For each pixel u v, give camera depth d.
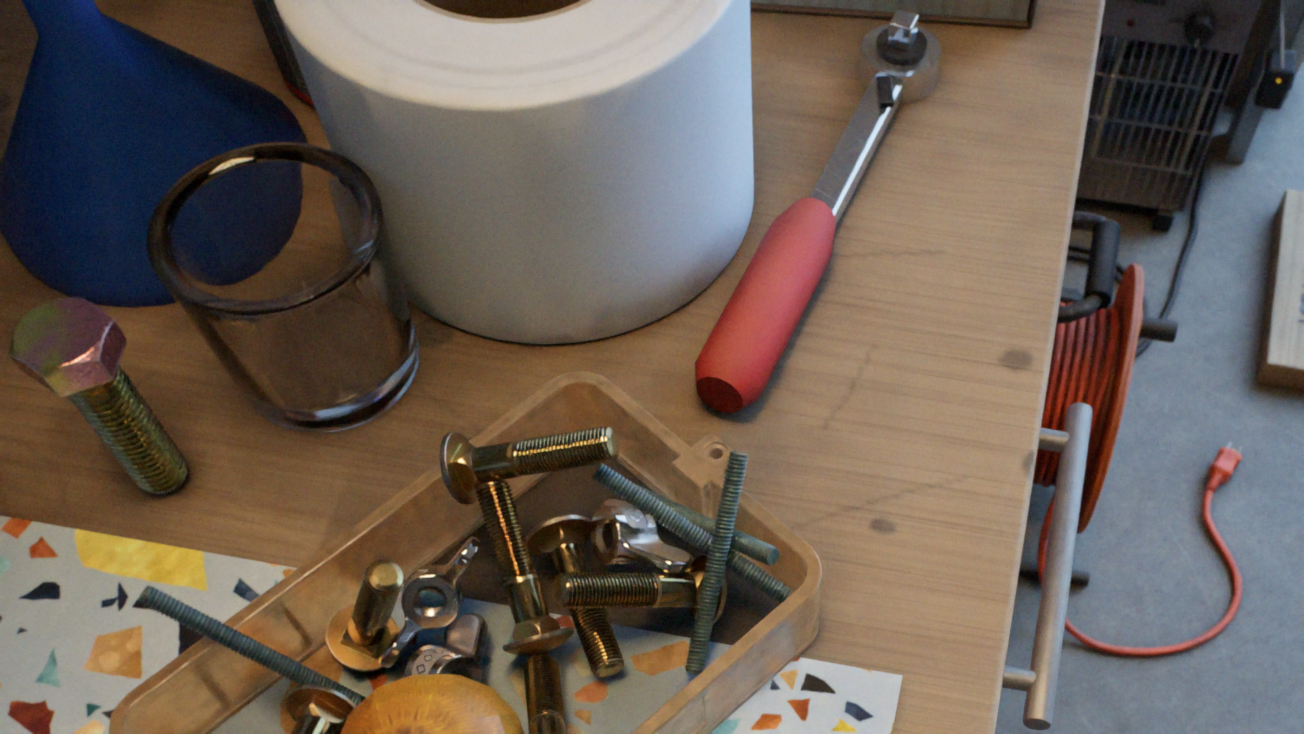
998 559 0.444
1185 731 1.407
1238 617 1.466
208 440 0.464
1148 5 1.441
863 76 0.535
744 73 0.444
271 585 0.436
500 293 0.458
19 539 0.443
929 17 0.555
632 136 0.410
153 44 0.467
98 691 0.419
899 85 0.525
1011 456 0.462
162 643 0.426
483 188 0.415
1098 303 1.189
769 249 0.470
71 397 0.407
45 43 0.445
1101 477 1.284
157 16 0.557
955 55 0.548
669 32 0.400
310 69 0.408
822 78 0.542
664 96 0.405
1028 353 0.482
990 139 0.528
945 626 0.433
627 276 0.460
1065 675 1.435
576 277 0.452
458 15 0.402
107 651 0.425
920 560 0.444
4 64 0.545
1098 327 1.302
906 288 0.495
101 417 0.413
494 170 0.408
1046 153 0.525
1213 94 1.605
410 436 0.465
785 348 0.482
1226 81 1.526
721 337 0.452
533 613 0.407
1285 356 1.574
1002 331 0.486
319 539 0.447
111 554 0.441
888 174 0.520
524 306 0.463
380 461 0.461
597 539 0.422
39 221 0.476
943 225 0.508
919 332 0.486
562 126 0.396
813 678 0.422
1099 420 1.304
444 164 0.409
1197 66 1.763
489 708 0.375
